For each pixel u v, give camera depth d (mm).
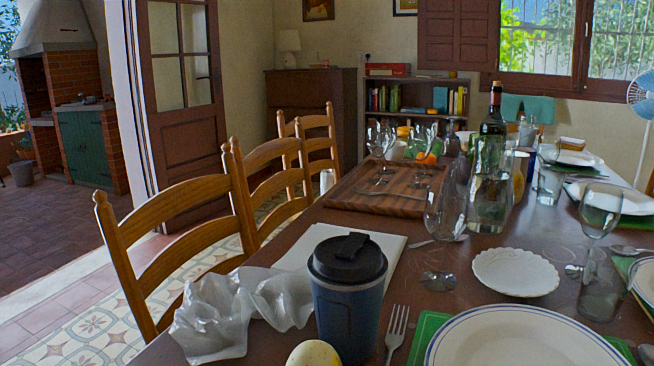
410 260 618
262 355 408
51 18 3032
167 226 2302
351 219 792
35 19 3089
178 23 2125
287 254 637
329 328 368
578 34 2407
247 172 1021
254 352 412
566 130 2693
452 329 408
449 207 840
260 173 3511
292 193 1595
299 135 1293
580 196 816
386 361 385
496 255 582
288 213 1252
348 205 836
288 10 3310
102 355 1238
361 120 3389
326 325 369
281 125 1513
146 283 637
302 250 652
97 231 2354
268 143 1125
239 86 3039
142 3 1861
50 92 3110
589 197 835
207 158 2534
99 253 2045
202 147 2481
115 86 2091
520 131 1365
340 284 337
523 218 760
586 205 796
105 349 1272
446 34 2762
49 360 1184
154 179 2188
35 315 1432
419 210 776
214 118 2552
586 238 647
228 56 2840
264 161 1114
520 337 397
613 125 2517
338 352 378
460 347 384
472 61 2767
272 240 703
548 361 354
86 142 3073
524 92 2725
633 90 2356
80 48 3287
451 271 577
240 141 3150
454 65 2821
